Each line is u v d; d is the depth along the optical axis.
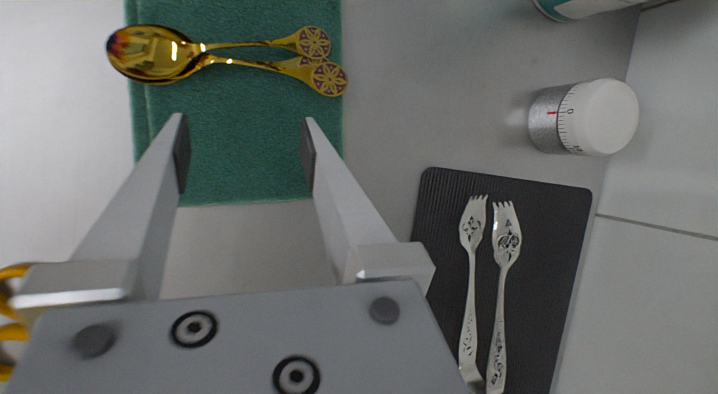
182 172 0.147
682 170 0.323
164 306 0.074
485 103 0.330
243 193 0.269
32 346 0.064
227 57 0.252
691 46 0.326
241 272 0.289
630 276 0.355
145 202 0.110
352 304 0.080
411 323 0.078
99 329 0.066
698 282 0.305
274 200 0.277
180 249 0.273
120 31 0.215
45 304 0.077
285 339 0.071
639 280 0.347
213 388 0.063
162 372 0.064
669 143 0.335
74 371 0.062
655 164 0.344
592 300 0.388
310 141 0.157
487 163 0.340
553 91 0.328
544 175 0.362
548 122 0.322
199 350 0.067
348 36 0.285
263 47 0.257
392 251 0.102
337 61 0.275
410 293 0.085
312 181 0.158
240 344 0.069
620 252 0.366
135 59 0.223
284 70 0.244
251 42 0.239
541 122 0.329
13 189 0.237
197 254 0.277
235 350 0.068
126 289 0.082
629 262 0.357
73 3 0.231
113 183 0.253
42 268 0.082
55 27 0.231
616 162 0.378
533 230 0.364
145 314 0.072
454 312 0.352
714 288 0.295
